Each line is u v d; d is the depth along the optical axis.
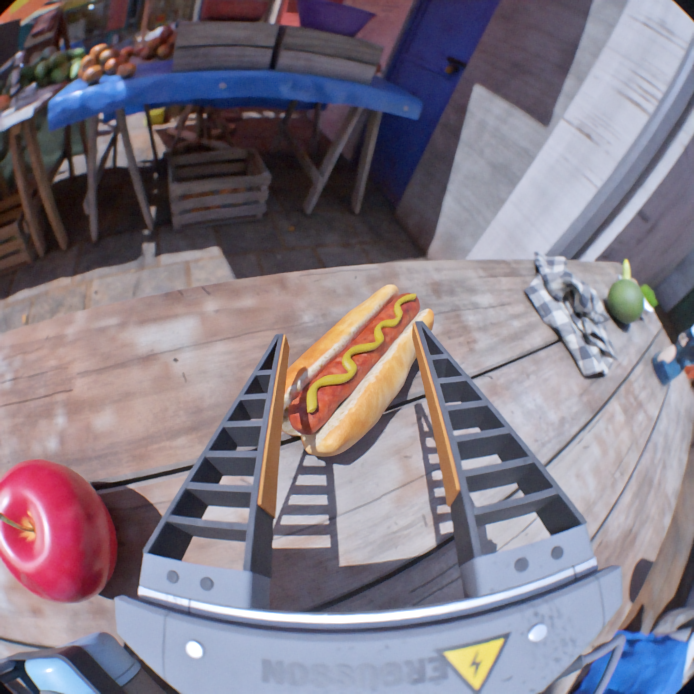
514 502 0.083
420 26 1.182
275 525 0.174
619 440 0.308
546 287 0.410
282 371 0.145
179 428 0.188
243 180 1.253
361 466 0.211
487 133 1.119
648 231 0.903
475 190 1.291
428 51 1.236
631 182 0.621
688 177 0.584
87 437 0.161
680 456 0.357
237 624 0.065
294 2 2.340
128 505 0.150
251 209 1.416
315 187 1.500
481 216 1.307
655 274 2.263
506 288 0.386
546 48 0.667
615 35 0.373
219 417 0.201
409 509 0.202
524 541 0.207
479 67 0.987
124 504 0.149
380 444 0.224
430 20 1.103
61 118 0.556
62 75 0.568
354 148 2.063
